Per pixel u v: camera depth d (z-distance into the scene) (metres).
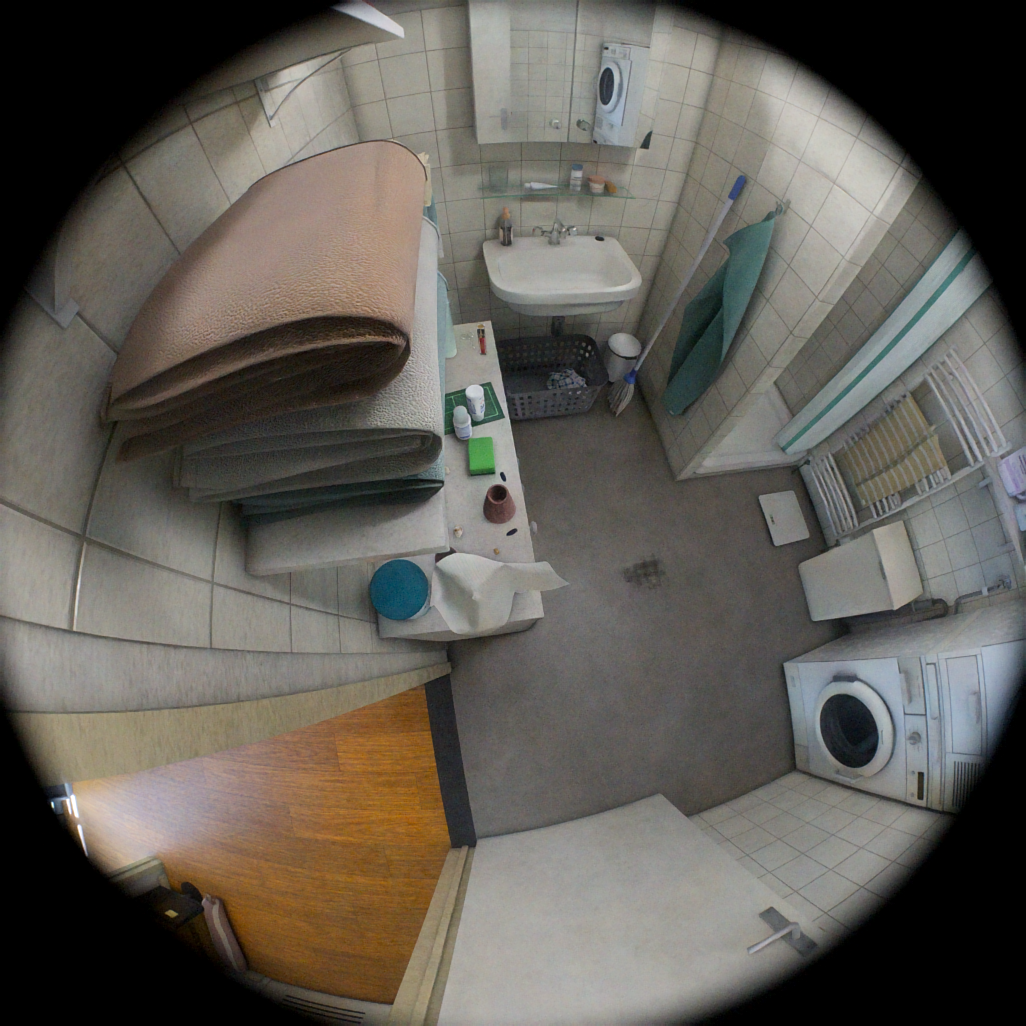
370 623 0.707
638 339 1.884
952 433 0.781
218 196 0.252
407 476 0.295
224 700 0.269
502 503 0.747
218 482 0.227
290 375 0.172
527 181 1.036
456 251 1.309
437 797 1.296
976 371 0.598
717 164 0.800
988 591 0.604
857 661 0.958
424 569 0.788
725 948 0.354
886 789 0.675
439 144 0.851
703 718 1.388
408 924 1.029
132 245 0.157
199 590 0.265
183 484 0.221
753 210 0.762
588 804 1.275
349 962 0.892
